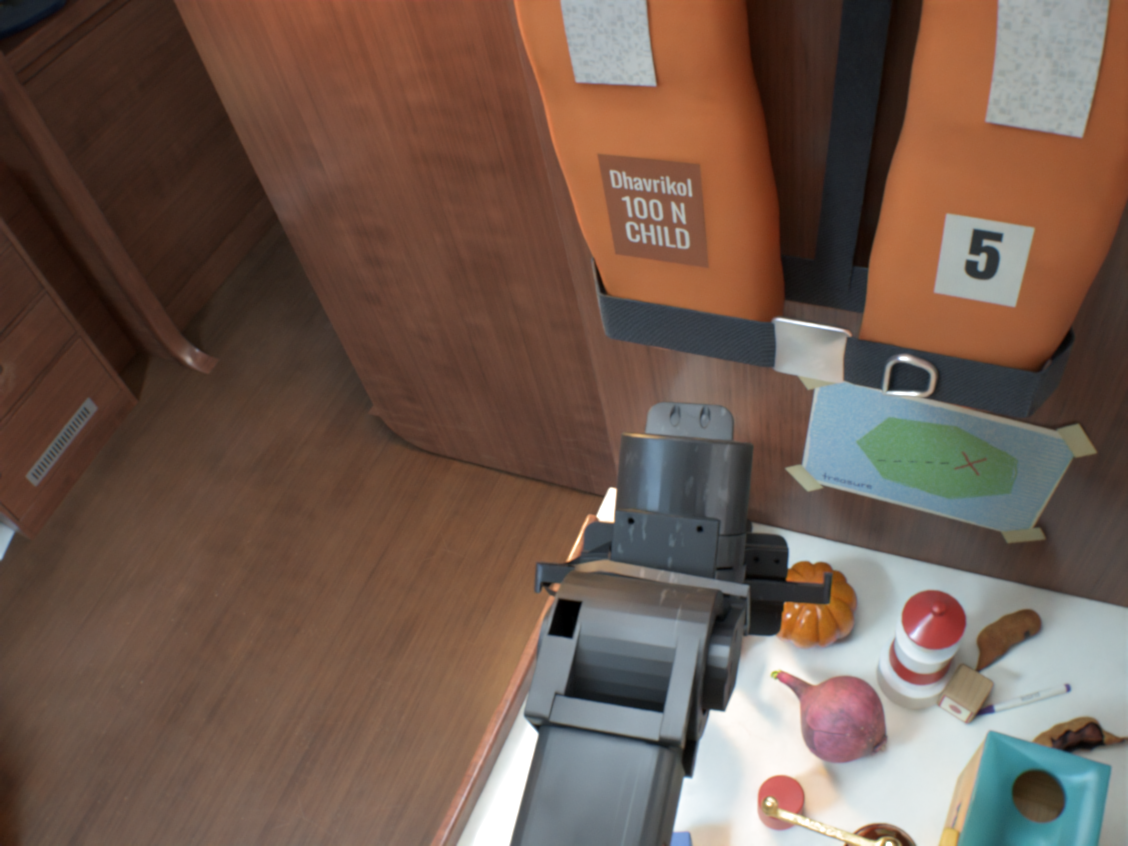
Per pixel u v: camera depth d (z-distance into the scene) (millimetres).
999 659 738
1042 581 765
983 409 516
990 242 427
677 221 505
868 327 526
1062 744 663
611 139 480
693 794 719
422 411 1847
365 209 1409
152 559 1934
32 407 1975
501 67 1084
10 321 1875
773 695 762
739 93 447
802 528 857
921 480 726
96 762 1621
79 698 1725
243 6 1160
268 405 2185
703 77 433
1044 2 325
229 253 2554
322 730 1600
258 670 1705
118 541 1987
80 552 1986
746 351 565
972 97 374
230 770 1572
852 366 537
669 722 299
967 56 362
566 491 1857
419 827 1451
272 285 2500
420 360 1696
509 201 1268
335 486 1977
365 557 1839
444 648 1671
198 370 2318
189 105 2281
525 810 296
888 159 511
